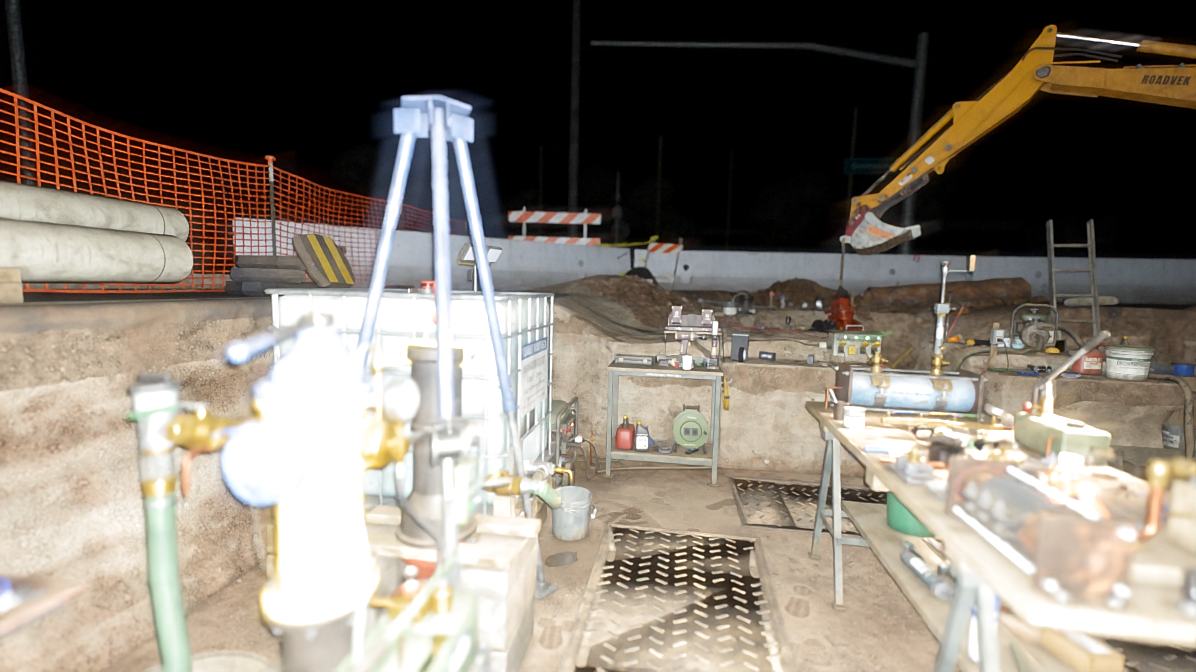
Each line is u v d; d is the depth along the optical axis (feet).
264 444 3.926
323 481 4.342
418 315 8.093
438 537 4.935
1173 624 3.530
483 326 7.946
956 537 4.635
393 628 3.678
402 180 6.606
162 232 11.759
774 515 11.739
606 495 12.636
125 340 8.550
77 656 6.696
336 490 4.443
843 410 8.573
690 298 31.063
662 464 14.933
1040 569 3.820
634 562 9.608
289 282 13.713
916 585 7.031
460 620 4.328
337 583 4.502
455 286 25.586
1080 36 19.678
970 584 4.587
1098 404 13.454
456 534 4.866
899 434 7.881
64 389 7.621
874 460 6.648
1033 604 3.683
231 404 10.199
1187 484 4.324
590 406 15.940
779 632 7.784
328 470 4.348
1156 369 18.893
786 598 8.660
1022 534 4.110
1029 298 28.201
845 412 8.173
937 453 6.478
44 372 7.401
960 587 4.862
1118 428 13.542
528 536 7.086
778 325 28.384
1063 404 13.562
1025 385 13.650
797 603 8.532
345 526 4.524
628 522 11.242
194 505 8.883
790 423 14.774
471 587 6.259
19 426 7.101
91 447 7.929
